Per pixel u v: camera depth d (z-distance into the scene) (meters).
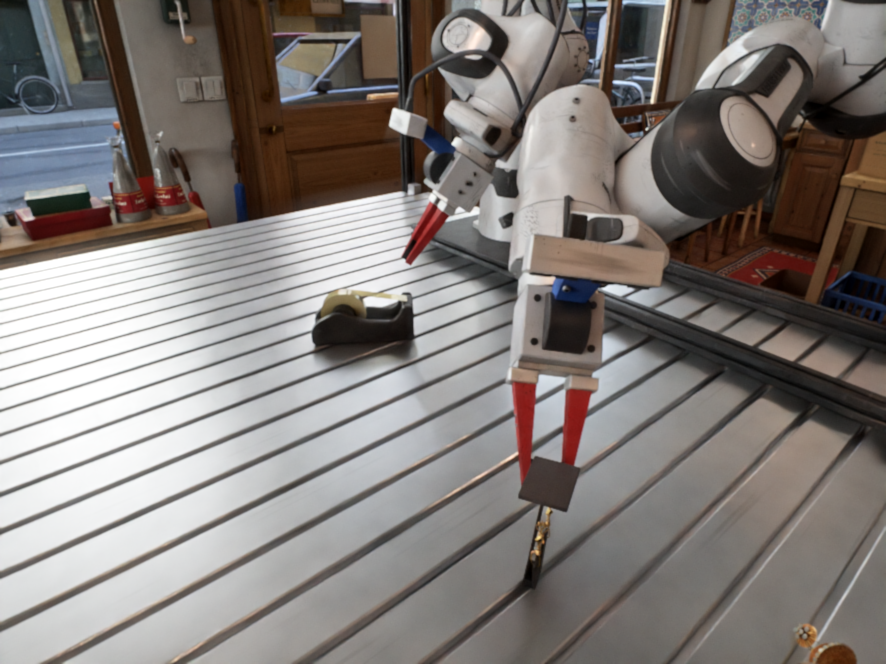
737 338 0.824
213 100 2.195
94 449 0.596
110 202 1.833
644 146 0.466
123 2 1.890
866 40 0.595
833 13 0.613
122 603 0.432
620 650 0.400
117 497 0.533
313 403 0.681
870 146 1.816
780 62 0.497
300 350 0.790
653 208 0.469
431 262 1.108
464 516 0.515
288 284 1.002
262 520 0.510
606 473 0.566
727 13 4.063
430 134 0.720
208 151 2.254
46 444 0.604
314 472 0.569
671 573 0.459
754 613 0.425
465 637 0.422
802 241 3.717
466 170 0.736
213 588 0.445
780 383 0.699
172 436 0.617
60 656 0.395
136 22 1.936
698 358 0.772
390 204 1.488
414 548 0.482
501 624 0.419
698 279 0.974
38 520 0.506
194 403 0.674
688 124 0.419
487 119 0.682
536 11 0.847
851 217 1.886
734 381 0.719
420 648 0.402
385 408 0.666
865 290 2.277
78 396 0.685
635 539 0.491
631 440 0.613
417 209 1.445
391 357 0.773
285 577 0.455
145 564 0.465
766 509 0.521
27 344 0.803
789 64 0.503
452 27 0.718
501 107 0.707
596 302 0.442
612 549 0.481
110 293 0.966
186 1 1.975
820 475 0.562
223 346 0.799
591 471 0.569
